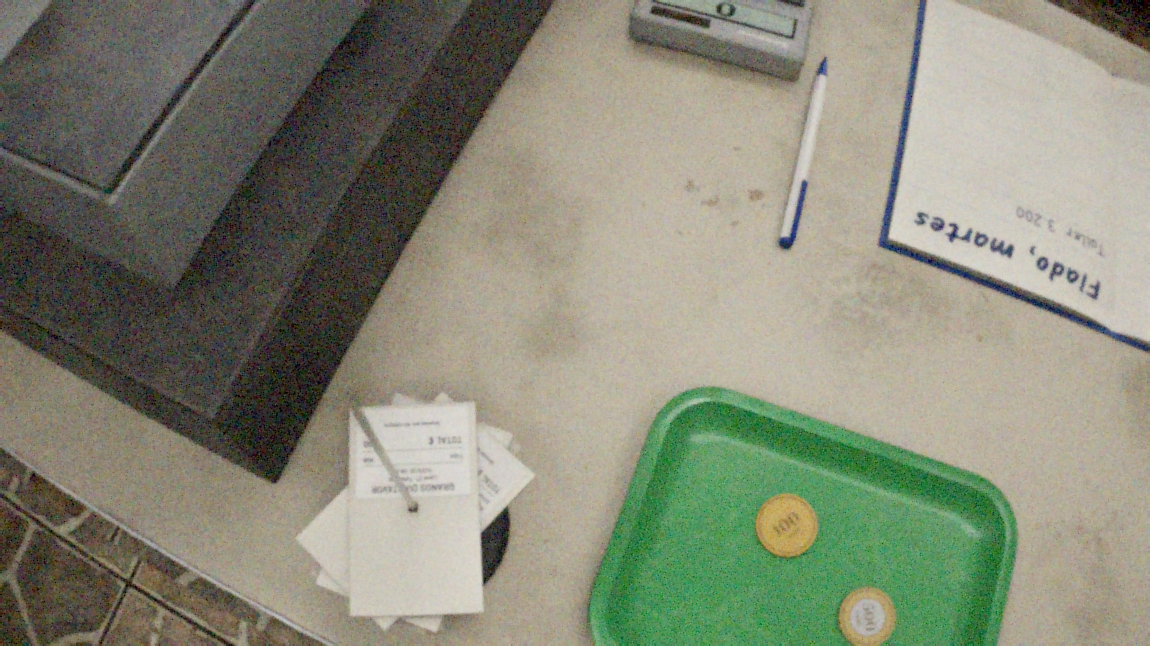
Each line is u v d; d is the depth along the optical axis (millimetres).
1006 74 524
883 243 476
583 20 541
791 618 393
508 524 410
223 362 340
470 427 398
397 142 402
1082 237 474
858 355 450
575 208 484
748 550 406
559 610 398
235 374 338
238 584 399
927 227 474
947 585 397
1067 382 444
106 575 1268
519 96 515
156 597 1258
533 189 489
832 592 397
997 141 501
